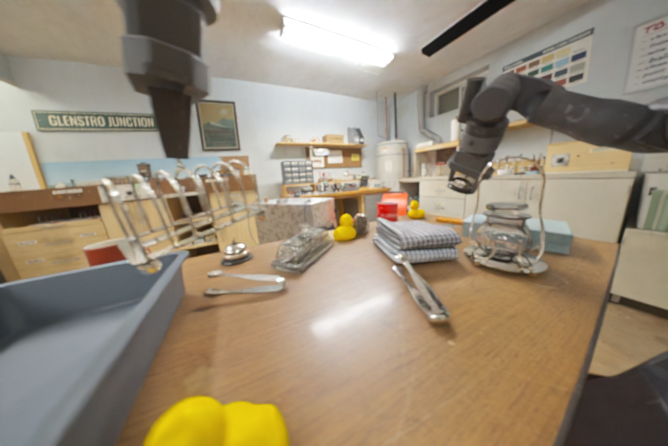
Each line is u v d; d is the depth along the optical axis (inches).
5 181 54.05
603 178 38.86
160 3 4.33
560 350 6.46
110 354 4.56
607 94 46.65
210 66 69.94
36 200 44.60
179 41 4.86
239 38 57.44
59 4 39.02
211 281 14.29
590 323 7.42
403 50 68.62
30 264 46.10
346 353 7.51
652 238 33.56
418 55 71.84
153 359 7.23
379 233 19.02
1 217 43.22
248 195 71.29
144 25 4.30
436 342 7.59
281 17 51.00
